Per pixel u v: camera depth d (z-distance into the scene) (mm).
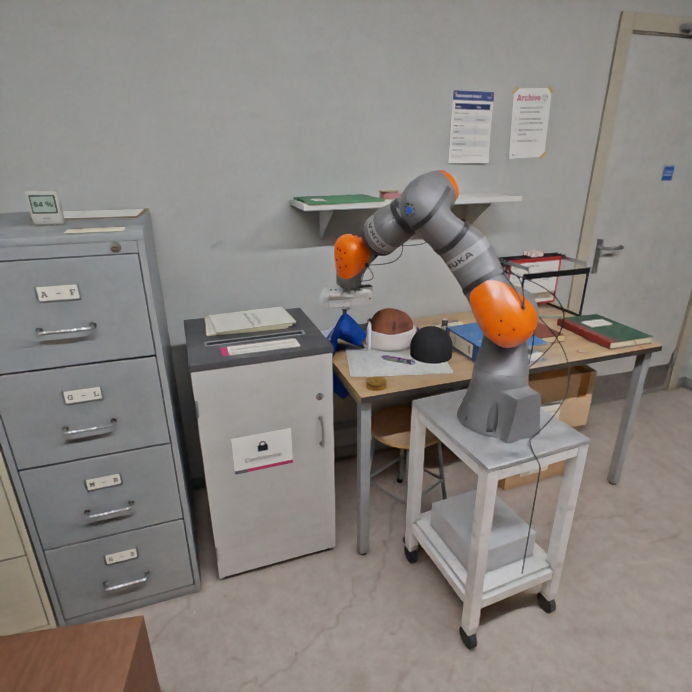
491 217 2410
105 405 1462
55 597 1639
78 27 1618
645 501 2302
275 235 2081
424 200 1320
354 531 2121
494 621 1720
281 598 1808
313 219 2112
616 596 1817
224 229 2001
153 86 1745
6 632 1624
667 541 2070
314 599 1804
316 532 1941
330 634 1675
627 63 2358
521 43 2144
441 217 1333
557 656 1604
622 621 1722
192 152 1861
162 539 1698
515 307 1334
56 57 1627
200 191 1919
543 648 1629
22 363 1343
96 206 1818
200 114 1825
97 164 1772
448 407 1658
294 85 1897
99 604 1707
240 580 1884
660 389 3364
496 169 2324
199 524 2164
